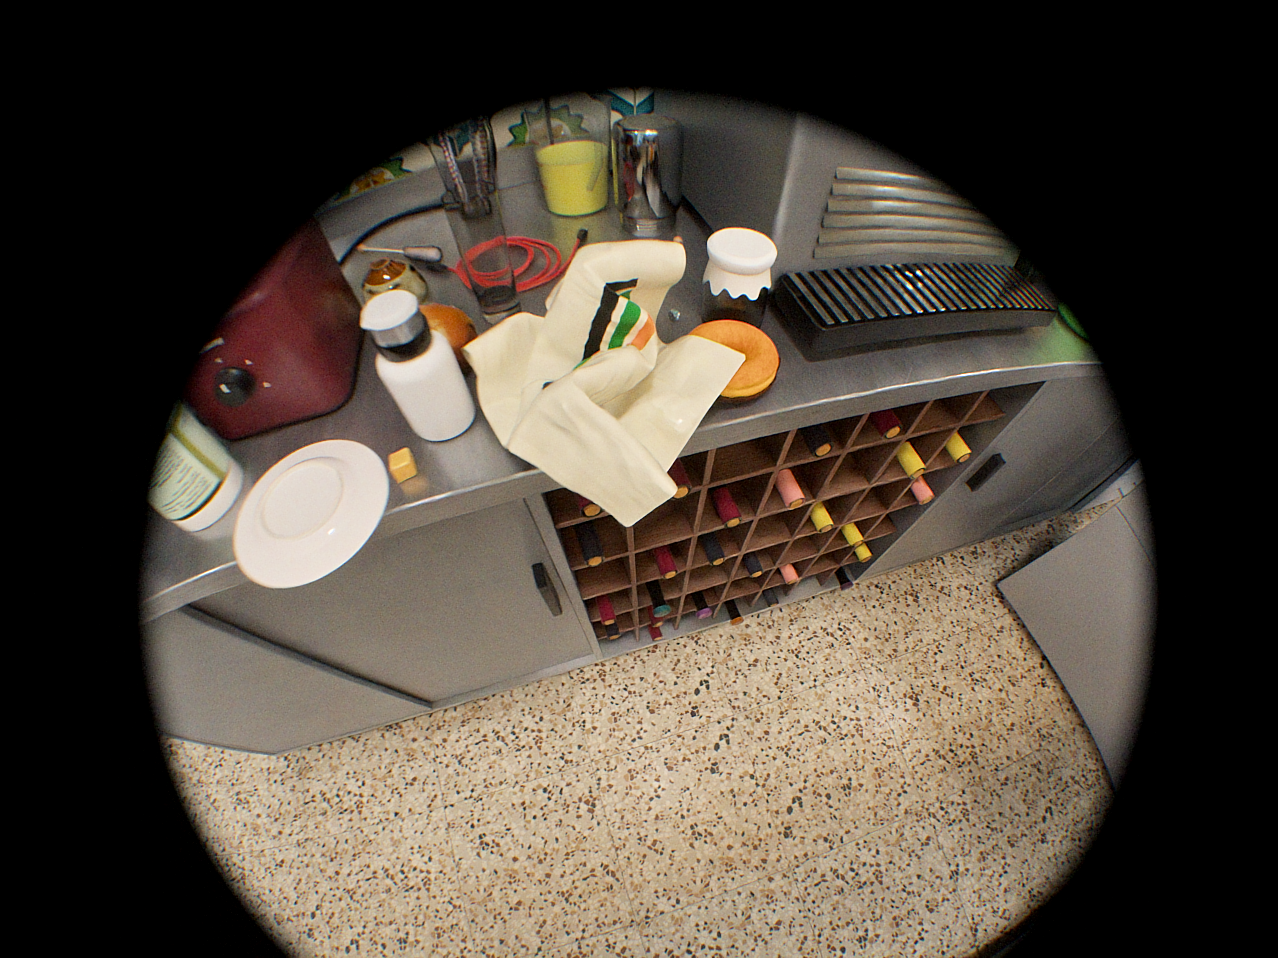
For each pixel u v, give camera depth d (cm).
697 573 93.6
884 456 66.6
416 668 84.4
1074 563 100.5
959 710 118.5
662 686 121.7
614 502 37.7
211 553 36.4
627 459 33.8
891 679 122.2
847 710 119.0
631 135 42.2
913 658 124.4
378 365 33.7
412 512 38.8
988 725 116.7
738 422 41.8
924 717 118.0
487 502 41.0
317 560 35.3
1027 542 139.5
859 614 129.6
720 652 125.3
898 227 41.3
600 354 35.0
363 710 92.3
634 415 39.8
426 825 107.8
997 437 66.5
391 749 114.9
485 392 40.1
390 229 57.4
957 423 62.0
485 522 50.7
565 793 111.3
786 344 45.8
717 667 123.7
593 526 64.3
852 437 57.5
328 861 103.4
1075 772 110.5
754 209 41.3
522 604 73.4
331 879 101.7
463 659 87.9
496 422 40.7
